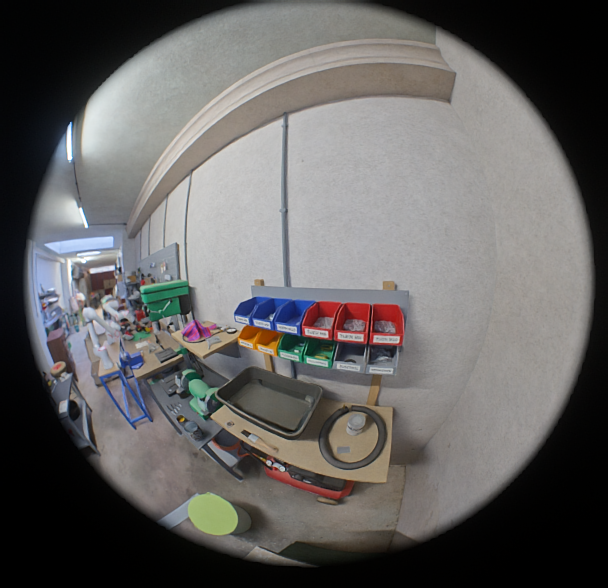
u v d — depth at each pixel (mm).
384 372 424
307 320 547
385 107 422
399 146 460
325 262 666
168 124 497
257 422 450
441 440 409
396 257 555
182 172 964
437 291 504
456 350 479
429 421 532
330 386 741
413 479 363
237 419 552
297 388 718
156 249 1481
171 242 1231
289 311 650
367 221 577
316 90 433
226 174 828
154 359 948
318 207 643
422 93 290
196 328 778
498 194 270
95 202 664
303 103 533
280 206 710
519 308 220
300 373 801
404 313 536
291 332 531
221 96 448
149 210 1425
